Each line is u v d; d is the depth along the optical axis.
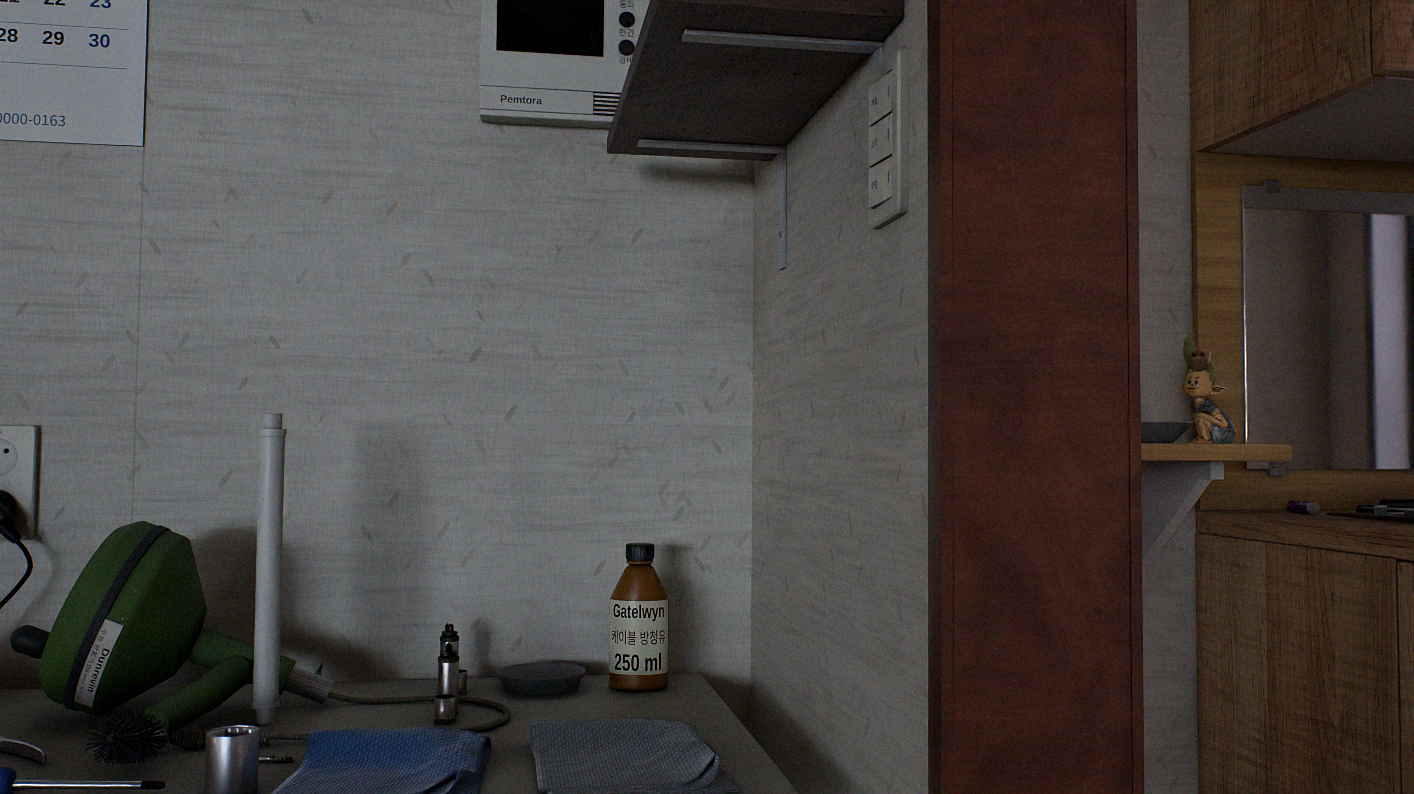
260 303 1.281
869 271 0.924
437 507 1.302
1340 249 1.473
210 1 1.287
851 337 0.970
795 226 1.170
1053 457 0.754
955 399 0.745
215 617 1.259
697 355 1.358
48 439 1.240
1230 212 1.454
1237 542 1.355
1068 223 0.764
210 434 1.266
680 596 1.342
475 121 1.329
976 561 0.743
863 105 0.947
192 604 1.092
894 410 0.858
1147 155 1.464
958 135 0.754
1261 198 1.458
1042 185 0.762
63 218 1.252
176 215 1.271
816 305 1.084
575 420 1.332
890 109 0.852
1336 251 1.472
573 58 1.316
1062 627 0.750
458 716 1.096
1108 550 0.758
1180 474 1.307
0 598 1.225
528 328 1.328
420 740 0.925
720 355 1.363
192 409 1.265
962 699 0.737
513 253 1.329
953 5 0.757
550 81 1.311
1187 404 1.457
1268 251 1.456
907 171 0.835
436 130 1.321
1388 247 1.484
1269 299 1.453
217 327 1.273
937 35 0.760
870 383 0.917
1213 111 1.415
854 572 0.951
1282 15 1.290
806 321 1.120
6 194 1.244
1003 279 0.754
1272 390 1.448
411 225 1.312
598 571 1.328
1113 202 0.770
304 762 0.903
